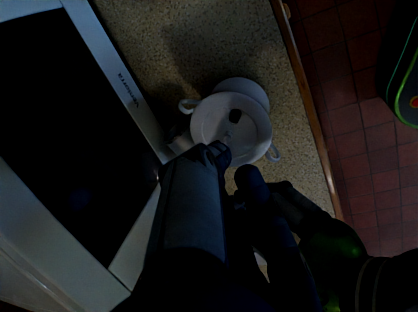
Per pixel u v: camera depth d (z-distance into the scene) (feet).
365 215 5.028
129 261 0.898
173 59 1.117
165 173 0.304
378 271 0.537
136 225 0.972
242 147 0.992
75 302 0.687
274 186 0.834
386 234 5.171
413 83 2.712
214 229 0.215
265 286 0.397
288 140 1.199
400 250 5.332
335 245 0.609
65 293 0.667
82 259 0.739
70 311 0.756
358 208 4.974
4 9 0.669
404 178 4.324
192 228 0.204
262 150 0.975
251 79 1.079
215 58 1.067
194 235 0.198
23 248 0.598
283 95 1.083
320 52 3.575
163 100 1.250
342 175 4.642
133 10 1.034
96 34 1.013
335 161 4.516
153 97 1.255
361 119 3.961
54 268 0.656
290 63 1.003
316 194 1.337
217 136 0.993
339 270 0.594
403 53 2.773
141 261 0.949
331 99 3.917
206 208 0.231
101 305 0.750
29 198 0.645
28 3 0.749
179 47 1.079
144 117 1.174
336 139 4.273
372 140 4.104
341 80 3.714
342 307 0.570
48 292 0.710
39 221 0.654
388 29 3.147
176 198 0.238
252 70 1.056
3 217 0.573
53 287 0.665
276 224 0.409
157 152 1.199
